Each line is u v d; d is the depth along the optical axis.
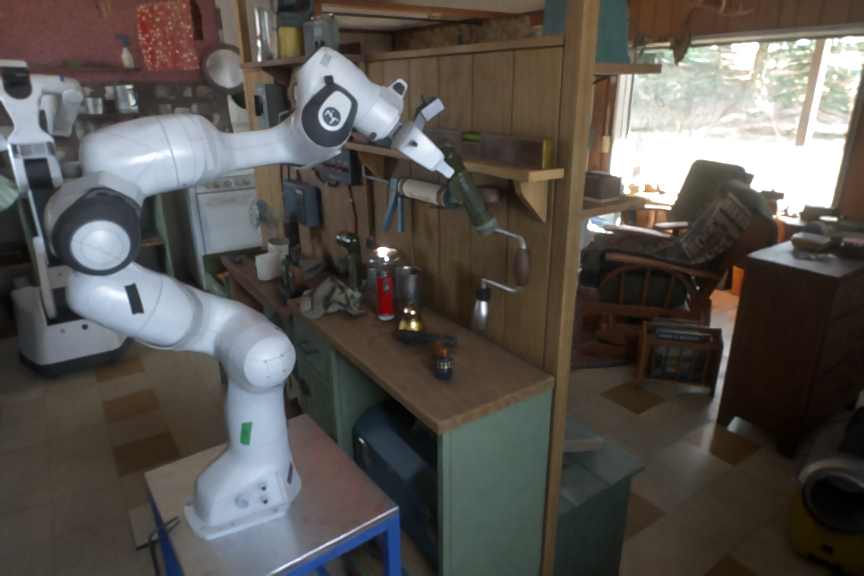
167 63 2.912
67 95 2.976
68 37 3.668
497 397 1.140
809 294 2.110
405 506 1.400
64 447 2.411
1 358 3.213
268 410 1.030
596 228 4.394
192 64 2.788
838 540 1.717
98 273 0.753
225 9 4.135
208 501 1.025
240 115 4.398
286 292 1.818
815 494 1.825
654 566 1.791
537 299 1.225
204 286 3.996
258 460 1.051
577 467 1.562
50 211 0.764
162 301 0.866
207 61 4.090
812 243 2.305
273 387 0.976
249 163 0.975
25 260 3.458
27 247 3.742
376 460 1.497
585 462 1.582
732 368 2.423
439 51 1.331
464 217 1.388
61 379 2.975
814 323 2.115
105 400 2.771
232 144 0.947
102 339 3.015
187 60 2.825
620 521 1.624
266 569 0.951
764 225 2.664
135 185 0.782
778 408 2.292
